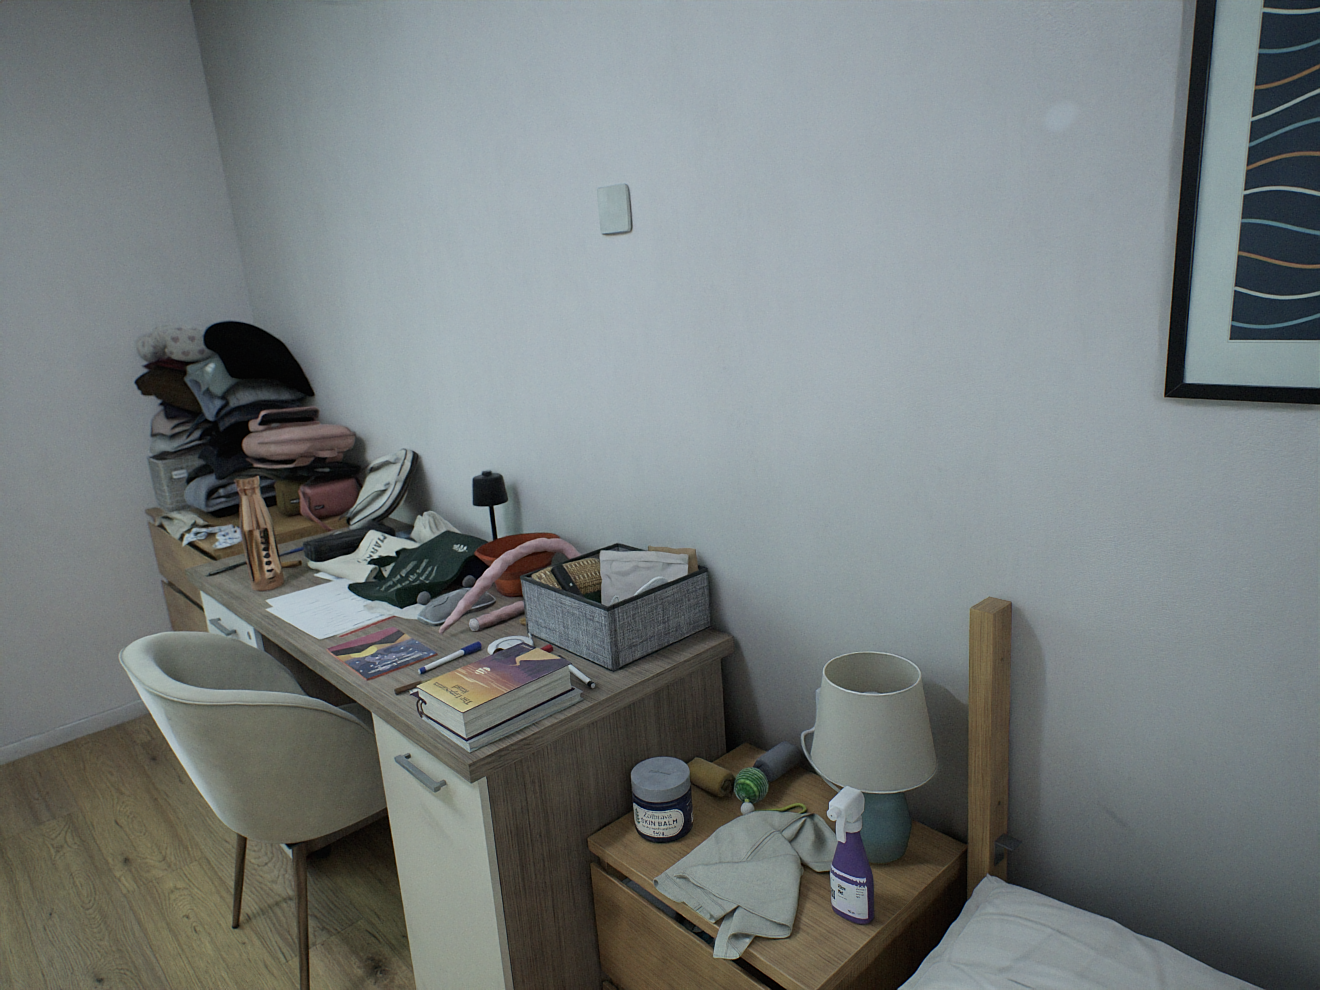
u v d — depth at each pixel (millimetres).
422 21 2118
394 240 2463
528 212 1979
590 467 2022
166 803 2766
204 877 2400
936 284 1290
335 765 1803
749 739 1824
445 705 1441
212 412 2960
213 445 3052
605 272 1830
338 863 2409
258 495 2215
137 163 3118
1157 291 1081
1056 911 1159
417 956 1812
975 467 1309
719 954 1280
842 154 1358
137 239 3147
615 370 1877
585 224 1843
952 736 1448
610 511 2003
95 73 3006
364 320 2716
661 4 1558
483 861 1463
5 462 2982
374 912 2211
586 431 2002
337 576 2304
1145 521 1150
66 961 2142
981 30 1166
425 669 1704
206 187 3270
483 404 2309
